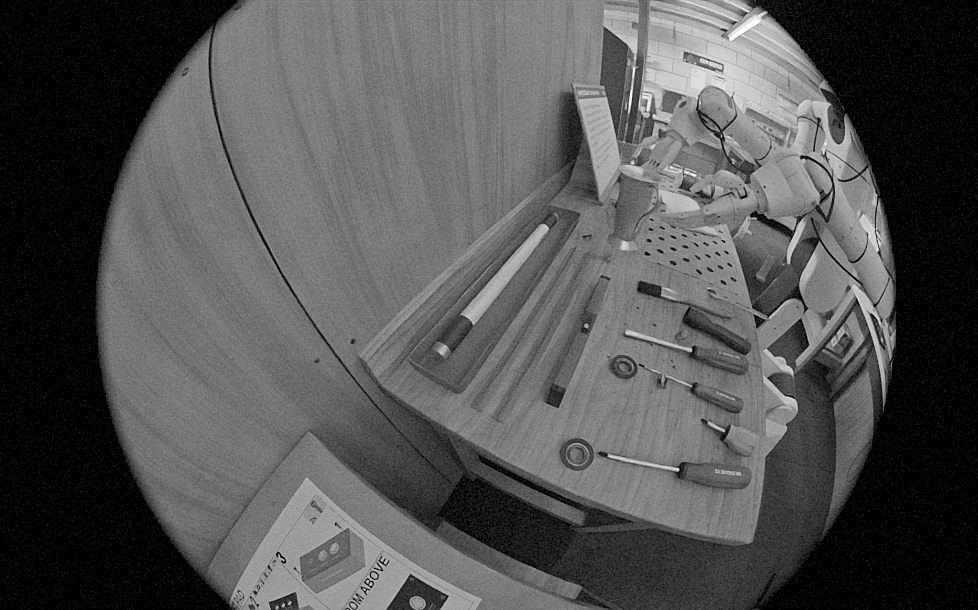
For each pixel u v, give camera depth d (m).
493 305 0.442
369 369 0.320
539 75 0.443
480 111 0.346
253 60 0.093
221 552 0.122
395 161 0.262
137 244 0.071
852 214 0.183
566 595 0.483
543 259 0.526
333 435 0.307
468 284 0.471
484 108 0.351
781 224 2.760
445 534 0.623
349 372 0.313
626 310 0.433
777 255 2.124
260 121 0.127
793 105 1.589
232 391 0.171
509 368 0.362
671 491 0.236
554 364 0.367
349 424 0.332
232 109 0.102
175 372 0.117
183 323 0.121
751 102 1.994
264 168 0.148
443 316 0.392
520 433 0.302
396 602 0.144
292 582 0.134
